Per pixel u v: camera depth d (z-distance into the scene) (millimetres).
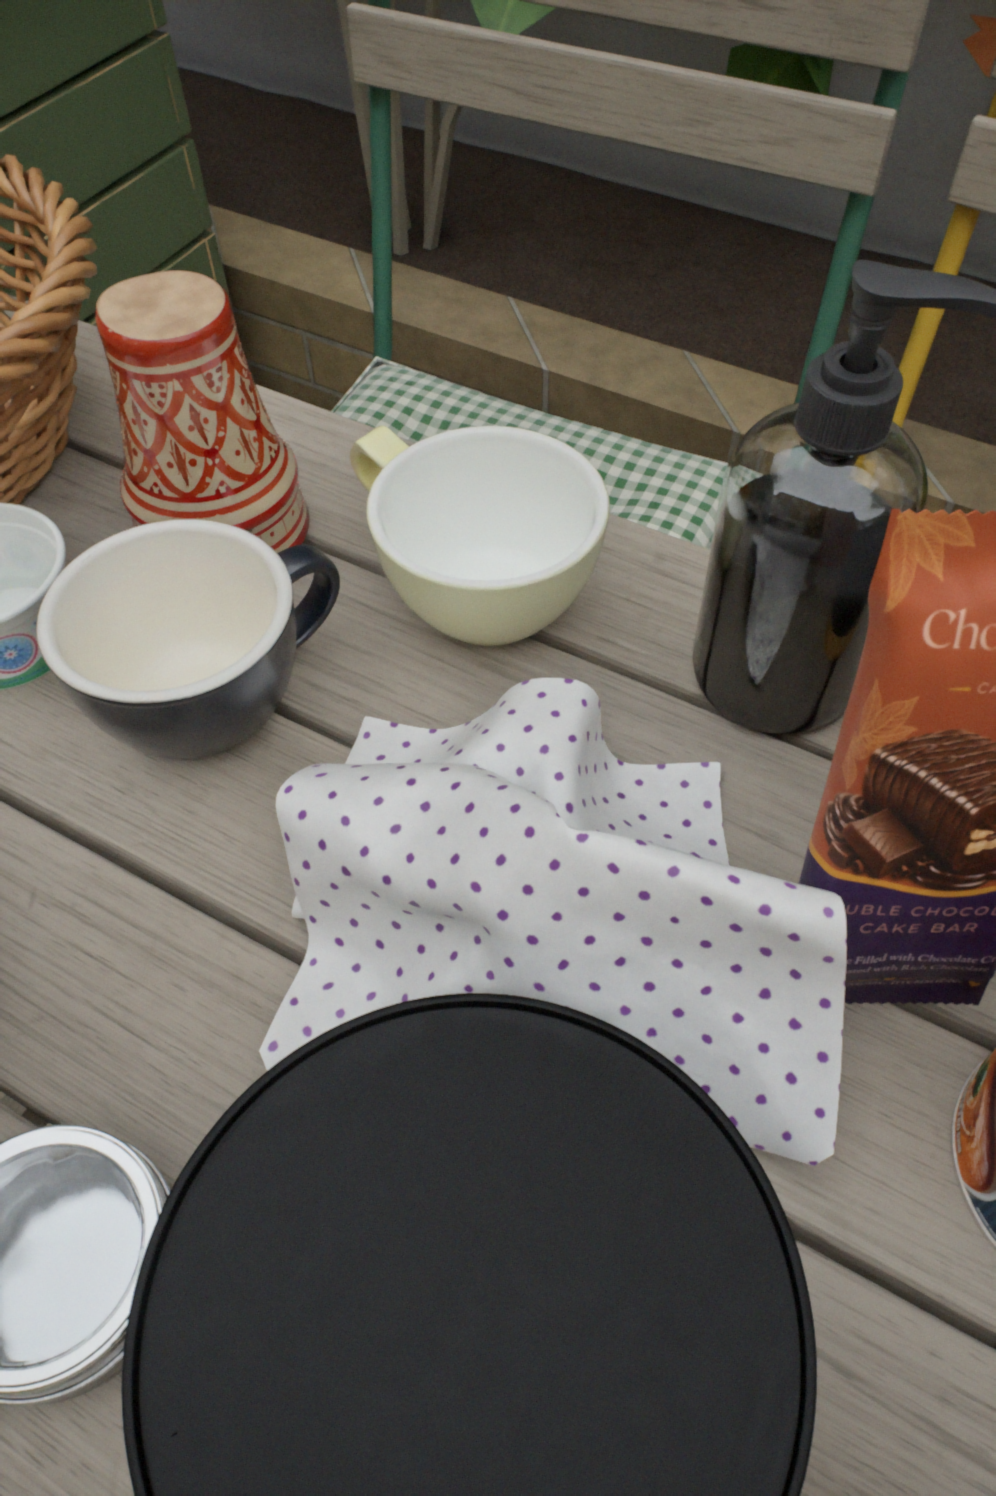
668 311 1366
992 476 1121
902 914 331
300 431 574
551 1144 285
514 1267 268
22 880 417
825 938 317
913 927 336
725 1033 341
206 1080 371
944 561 252
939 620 256
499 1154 283
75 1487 304
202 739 413
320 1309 263
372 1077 296
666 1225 273
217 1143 286
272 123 1671
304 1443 247
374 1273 267
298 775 384
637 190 1538
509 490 497
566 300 1385
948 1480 302
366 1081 295
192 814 434
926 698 268
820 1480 303
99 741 456
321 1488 242
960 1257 335
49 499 544
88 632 439
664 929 329
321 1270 268
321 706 465
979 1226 340
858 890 324
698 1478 242
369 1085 294
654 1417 249
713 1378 253
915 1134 357
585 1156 283
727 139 799
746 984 335
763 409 1189
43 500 544
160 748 415
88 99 1071
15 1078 372
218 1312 263
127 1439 245
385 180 959
